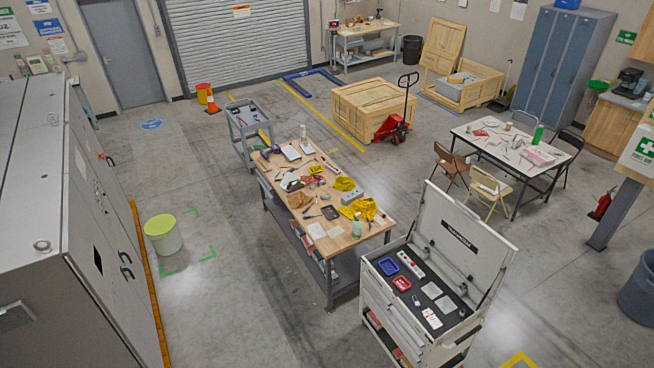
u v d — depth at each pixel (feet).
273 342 10.996
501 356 10.490
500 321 11.347
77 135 9.661
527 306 11.734
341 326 11.350
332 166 12.988
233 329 11.363
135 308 8.962
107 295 7.001
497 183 12.947
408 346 8.687
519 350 10.614
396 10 29.753
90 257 6.812
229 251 13.901
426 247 9.631
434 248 9.632
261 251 13.860
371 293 9.494
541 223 14.653
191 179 17.580
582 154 18.406
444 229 9.113
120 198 12.992
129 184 17.391
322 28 27.245
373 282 9.306
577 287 12.248
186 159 18.962
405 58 28.532
